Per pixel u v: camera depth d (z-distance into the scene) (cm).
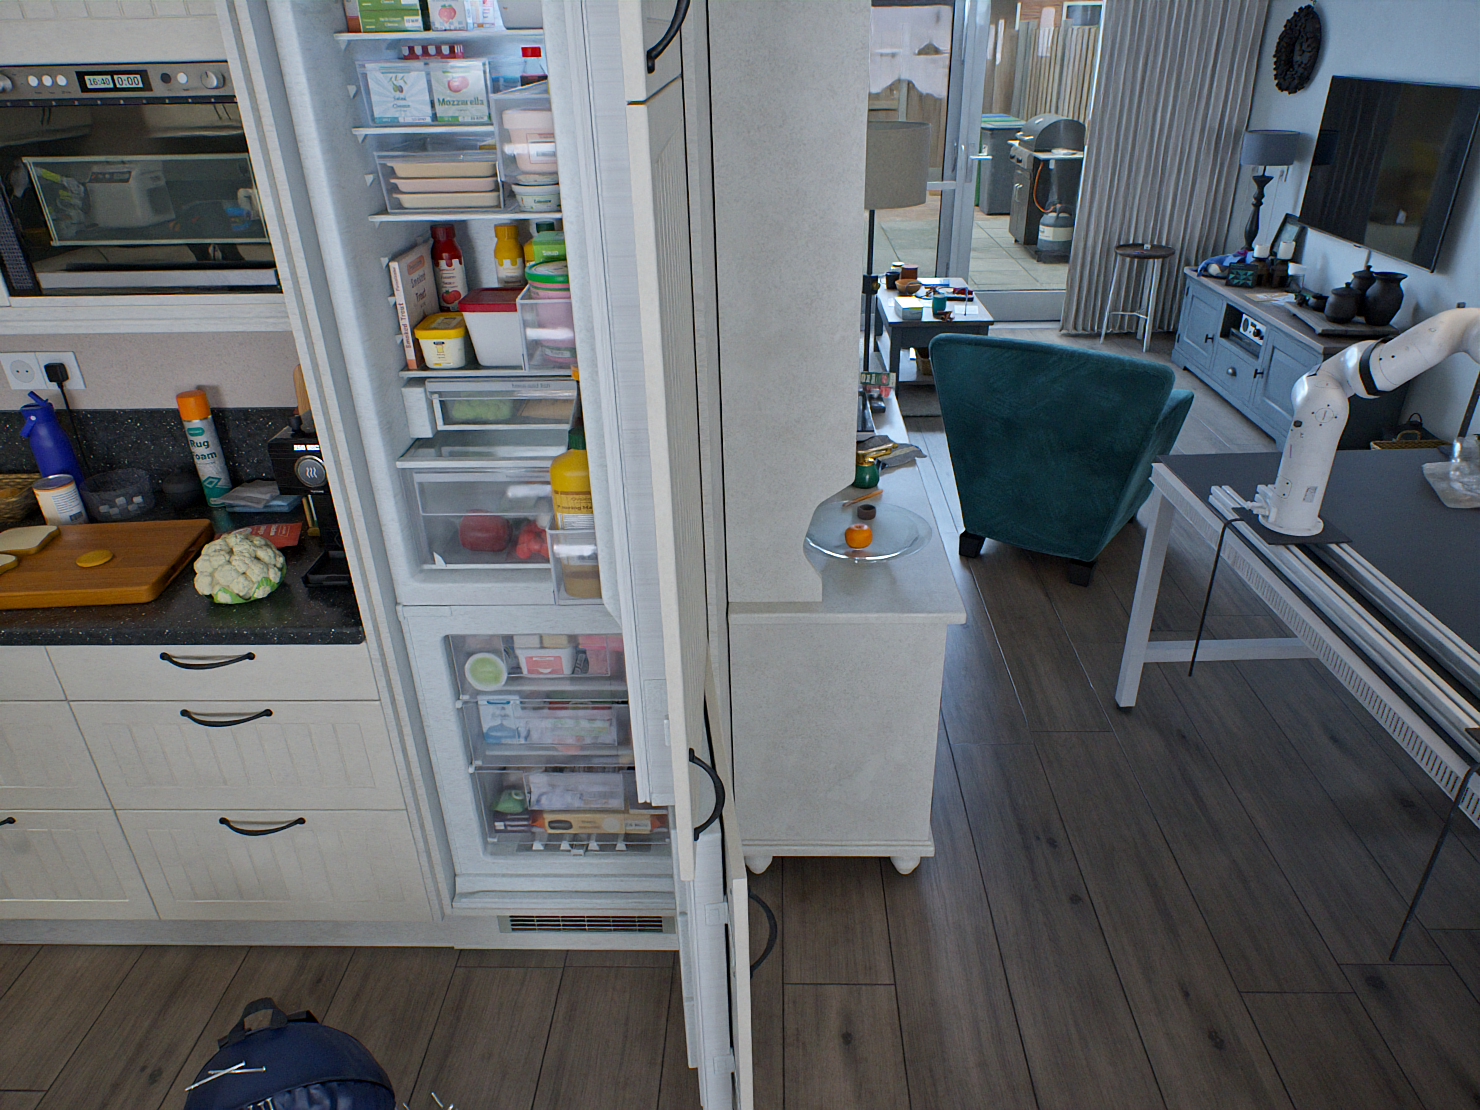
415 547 180.6
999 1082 195.4
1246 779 272.2
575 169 97.8
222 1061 161.1
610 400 105.5
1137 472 351.3
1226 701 303.6
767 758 225.7
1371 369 195.9
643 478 109.4
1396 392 448.4
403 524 178.3
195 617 180.4
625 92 83.3
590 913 214.1
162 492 229.6
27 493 217.3
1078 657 326.2
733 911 130.2
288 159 144.5
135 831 203.1
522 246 187.8
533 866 215.7
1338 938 224.5
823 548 228.1
